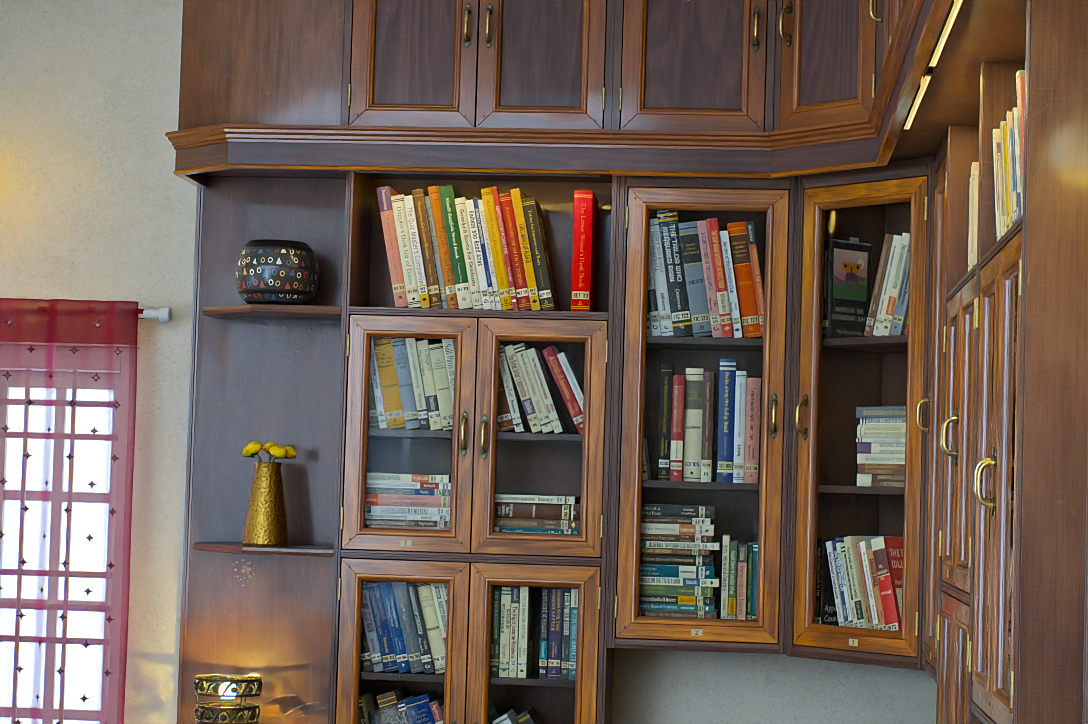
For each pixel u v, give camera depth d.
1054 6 3.153
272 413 5.546
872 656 4.953
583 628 5.194
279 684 5.509
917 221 4.924
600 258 5.494
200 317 5.575
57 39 5.656
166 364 5.587
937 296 4.811
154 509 5.570
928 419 4.856
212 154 5.247
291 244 5.365
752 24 5.113
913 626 4.869
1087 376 3.122
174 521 5.564
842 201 5.093
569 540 5.207
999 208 3.694
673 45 5.135
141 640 5.556
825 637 5.062
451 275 5.301
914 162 4.940
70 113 5.643
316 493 5.526
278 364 5.551
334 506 5.520
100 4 5.651
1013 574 3.188
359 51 5.192
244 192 5.582
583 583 5.198
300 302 5.388
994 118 3.818
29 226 5.637
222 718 5.300
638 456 5.203
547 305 5.264
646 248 5.230
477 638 5.216
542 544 5.214
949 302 4.412
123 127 5.629
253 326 5.562
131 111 5.629
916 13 3.624
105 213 5.621
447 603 5.230
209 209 5.588
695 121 5.113
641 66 5.129
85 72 5.645
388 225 5.309
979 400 3.752
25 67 5.660
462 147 5.155
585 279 5.255
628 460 5.206
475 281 5.281
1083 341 3.125
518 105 5.160
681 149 5.110
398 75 5.189
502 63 5.169
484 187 5.529
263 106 5.206
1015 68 3.819
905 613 4.887
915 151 4.846
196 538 5.547
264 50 5.212
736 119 5.105
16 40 5.666
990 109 3.819
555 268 5.502
